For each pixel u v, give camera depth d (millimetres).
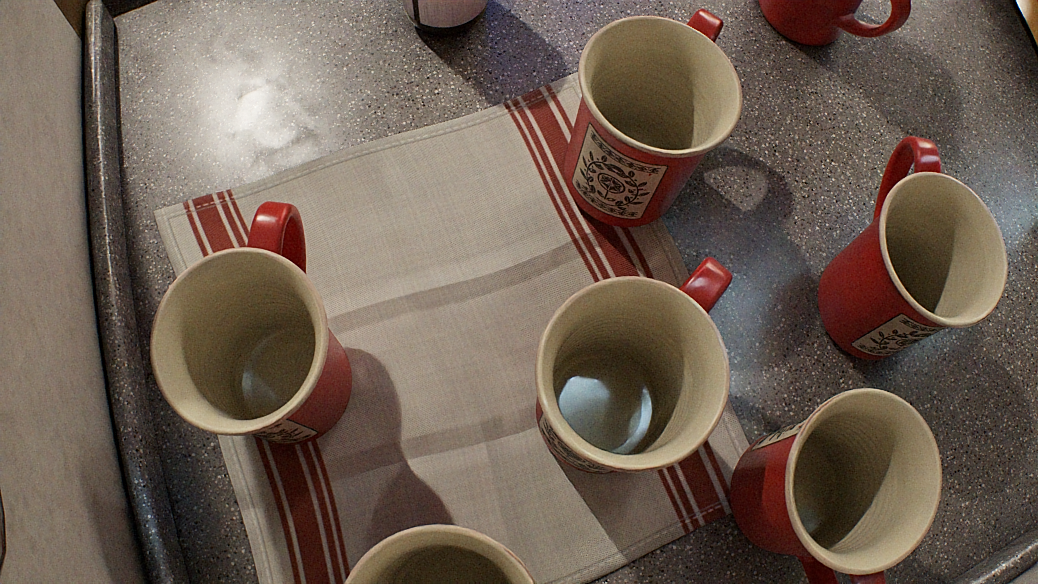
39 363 333
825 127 505
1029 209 489
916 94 518
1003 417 437
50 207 390
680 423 362
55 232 390
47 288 364
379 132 496
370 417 436
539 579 407
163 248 468
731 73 389
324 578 405
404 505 420
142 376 432
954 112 514
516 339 452
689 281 355
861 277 394
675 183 418
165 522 394
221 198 477
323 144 493
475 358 448
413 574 400
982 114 515
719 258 471
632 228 475
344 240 470
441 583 399
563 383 436
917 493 327
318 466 426
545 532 416
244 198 478
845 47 529
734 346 453
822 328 457
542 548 413
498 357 448
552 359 345
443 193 481
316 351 339
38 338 339
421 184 483
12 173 346
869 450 373
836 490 414
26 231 352
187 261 464
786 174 491
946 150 503
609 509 420
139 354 438
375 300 458
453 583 399
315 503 419
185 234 470
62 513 309
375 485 423
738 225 479
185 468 423
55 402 339
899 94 517
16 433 290
